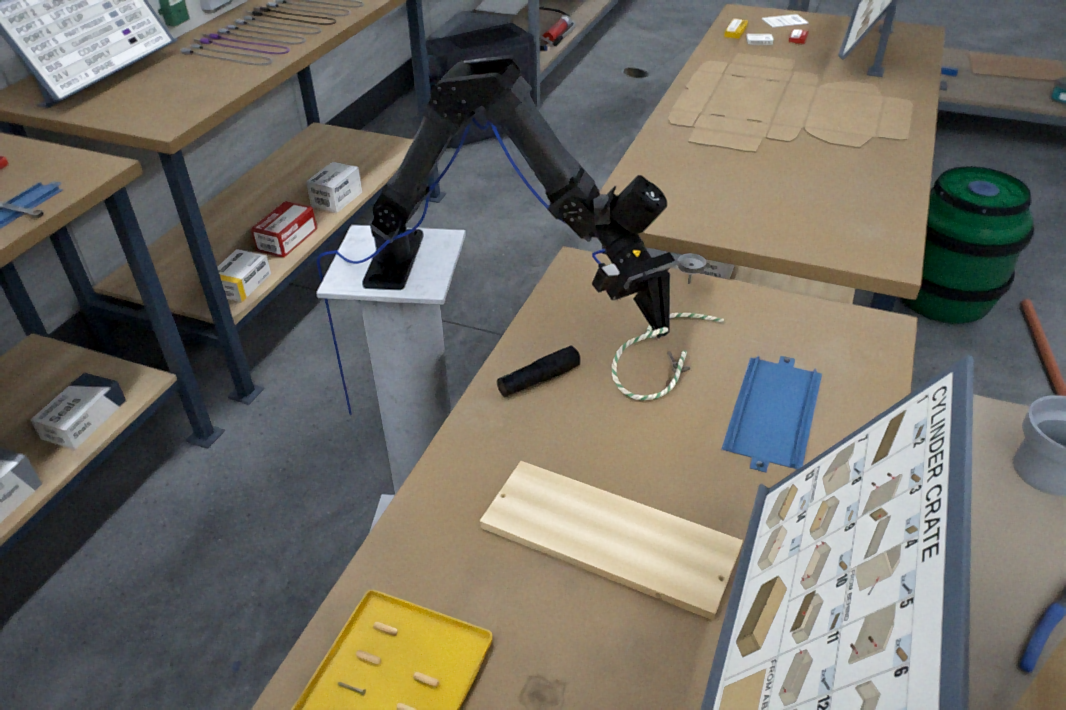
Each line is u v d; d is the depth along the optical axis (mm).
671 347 1414
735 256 1641
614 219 1338
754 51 2392
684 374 1362
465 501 1172
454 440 1261
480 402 1322
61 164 1959
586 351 1411
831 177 1838
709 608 1019
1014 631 982
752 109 2098
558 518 1127
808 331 1438
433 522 1145
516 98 1261
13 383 2324
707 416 1288
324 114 3765
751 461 1215
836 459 995
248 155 3354
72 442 2113
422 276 1527
